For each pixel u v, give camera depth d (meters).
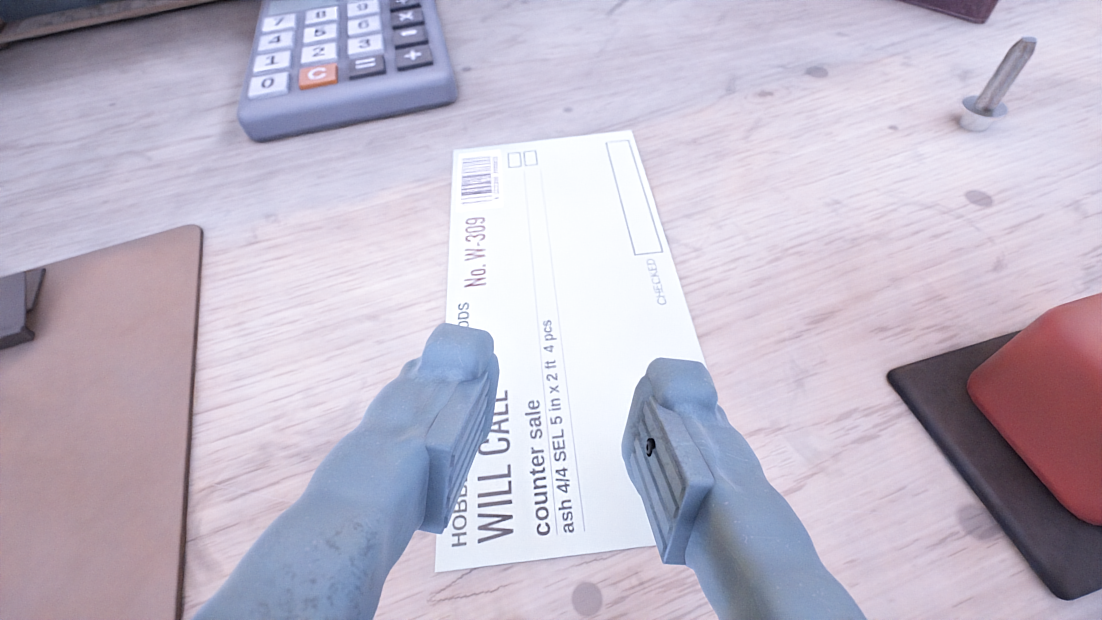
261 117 0.285
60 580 0.157
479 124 0.297
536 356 0.198
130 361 0.206
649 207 0.245
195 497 0.174
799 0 0.367
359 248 0.241
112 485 0.175
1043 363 0.140
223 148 0.298
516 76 0.327
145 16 0.420
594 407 0.184
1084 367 0.131
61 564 0.160
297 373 0.201
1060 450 0.141
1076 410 0.135
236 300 0.226
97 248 0.253
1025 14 0.336
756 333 0.200
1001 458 0.159
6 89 0.358
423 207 0.256
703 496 0.097
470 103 0.312
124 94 0.344
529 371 0.194
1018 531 0.147
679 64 0.324
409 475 0.088
